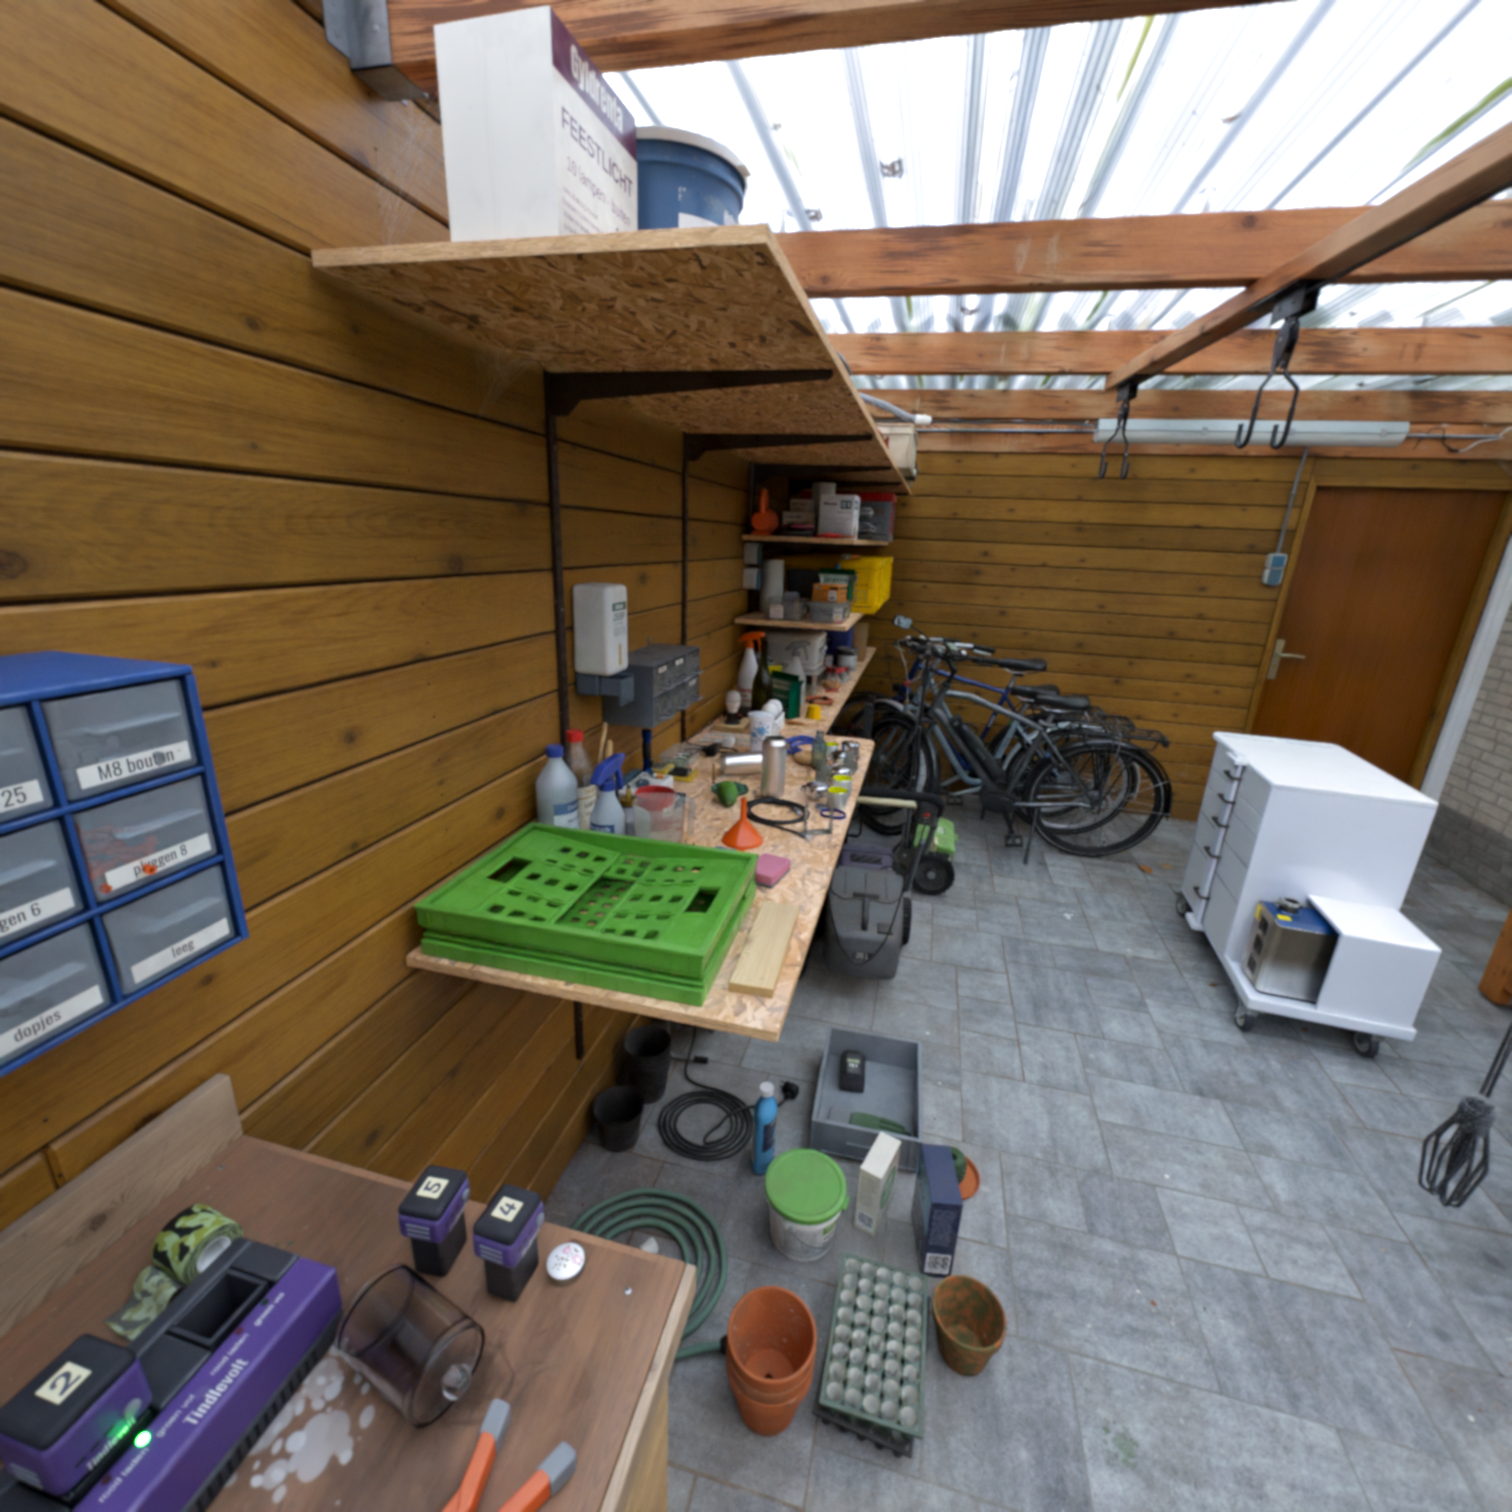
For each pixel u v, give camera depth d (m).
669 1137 1.949
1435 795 4.052
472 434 1.155
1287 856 2.511
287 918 0.911
